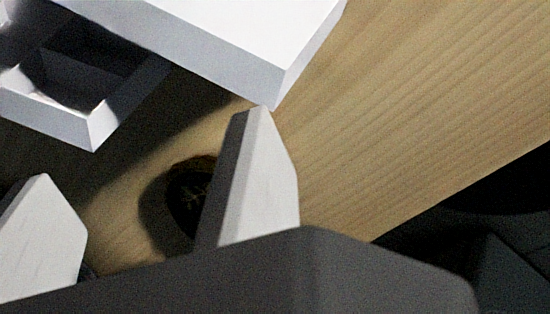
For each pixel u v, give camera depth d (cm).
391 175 31.5
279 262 7.3
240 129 13.1
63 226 15.2
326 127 31.3
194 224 38.8
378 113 29.4
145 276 7.9
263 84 22.0
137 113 36.7
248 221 10.5
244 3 22.9
